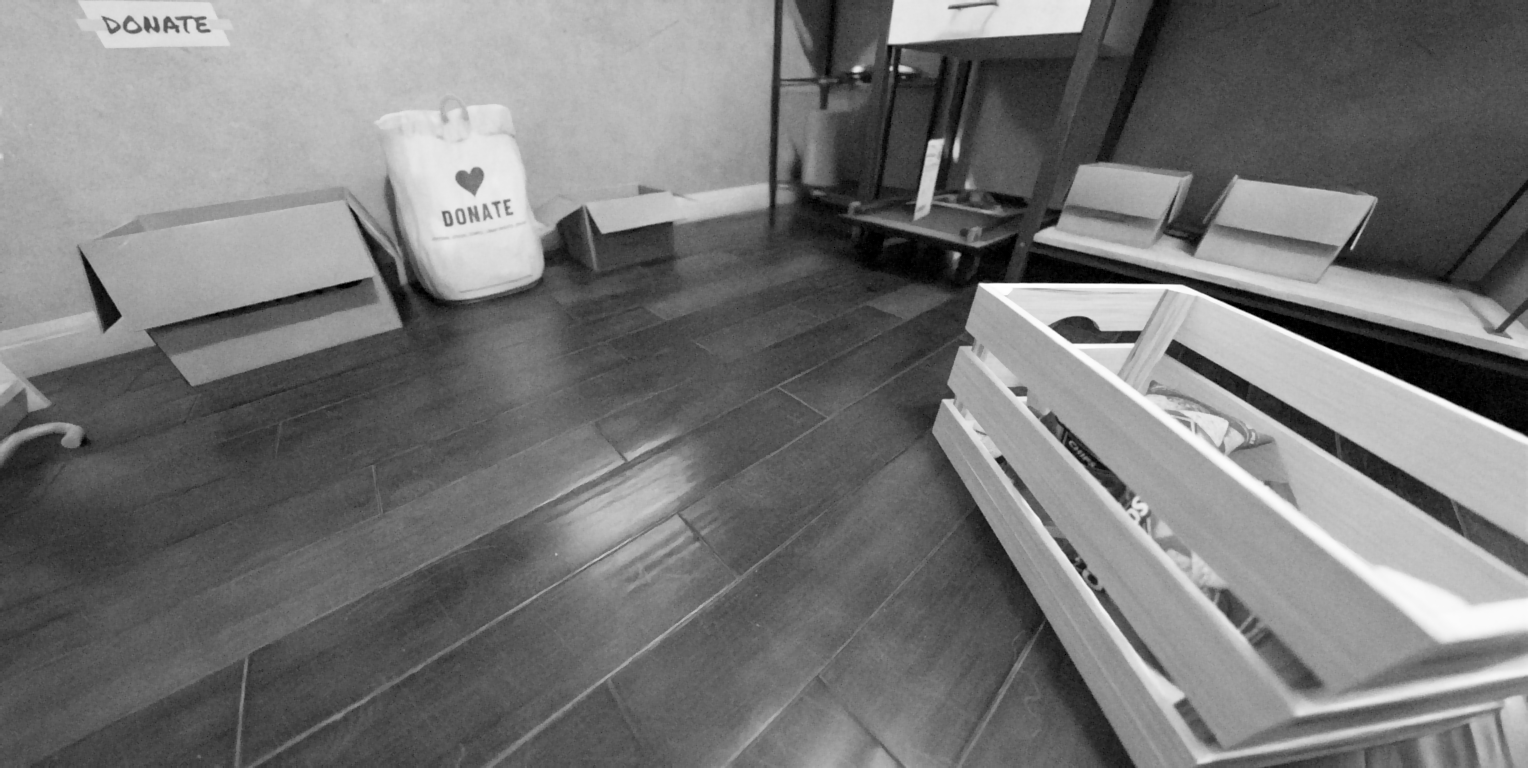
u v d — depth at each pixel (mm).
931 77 1638
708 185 1869
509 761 336
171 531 518
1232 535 260
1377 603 192
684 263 1394
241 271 772
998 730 352
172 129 863
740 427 701
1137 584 329
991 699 372
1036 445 448
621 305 1116
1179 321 545
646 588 470
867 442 669
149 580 458
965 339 952
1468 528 499
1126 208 980
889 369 846
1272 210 810
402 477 607
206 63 855
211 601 441
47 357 864
